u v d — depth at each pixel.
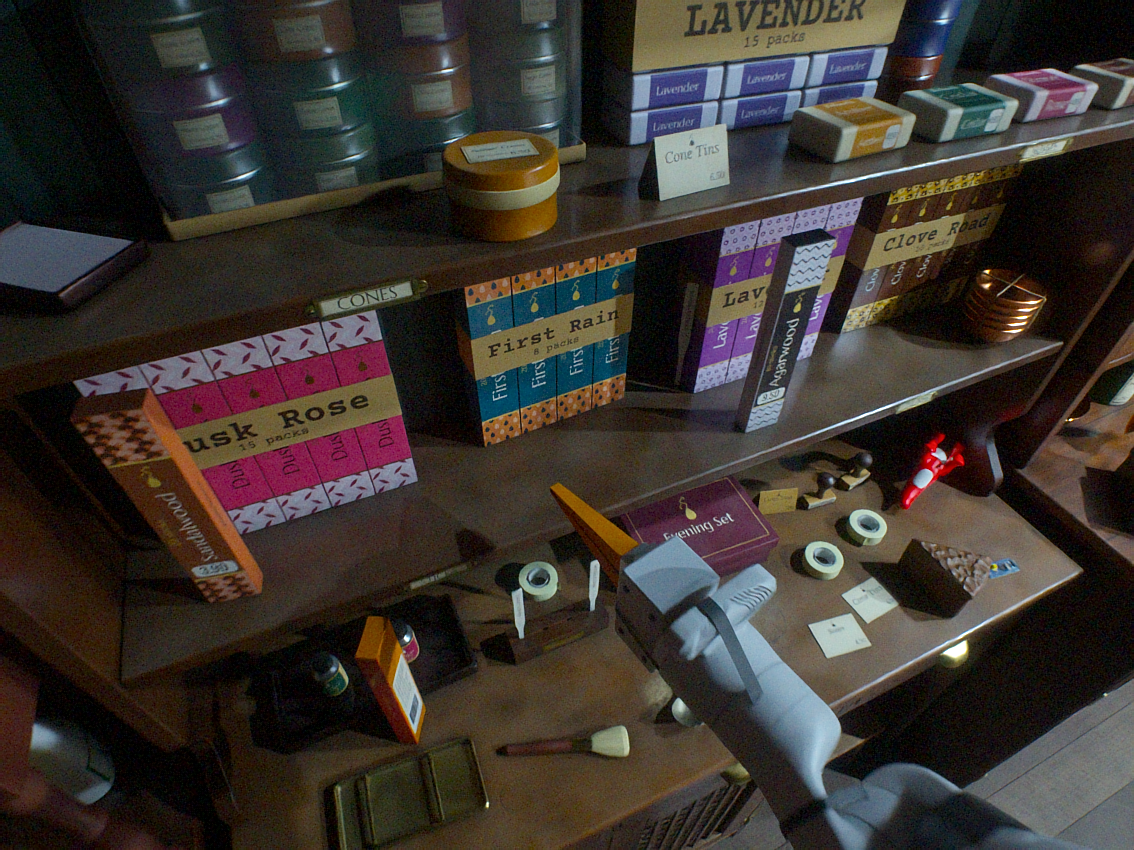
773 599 0.899
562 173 0.487
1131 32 0.678
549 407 0.711
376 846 0.676
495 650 0.848
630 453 0.697
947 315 0.884
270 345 0.501
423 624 0.868
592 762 0.745
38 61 0.391
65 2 0.378
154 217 0.441
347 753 0.753
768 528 0.910
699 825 1.157
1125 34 0.683
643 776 0.734
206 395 0.507
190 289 0.373
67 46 0.392
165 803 0.713
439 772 0.735
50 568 0.469
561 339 0.652
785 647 0.847
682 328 0.719
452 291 0.602
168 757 0.748
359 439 0.600
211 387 0.504
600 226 0.424
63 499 0.521
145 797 0.717
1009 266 0.883
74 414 0.404
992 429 0.991
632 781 0.730
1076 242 0.793
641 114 0.508
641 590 0.452
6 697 0.466
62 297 0.348
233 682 0.801
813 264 0.577
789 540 0.972
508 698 0.801
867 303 0.831
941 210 0.768
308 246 0.408
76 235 0.397
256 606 0.564
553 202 0.415
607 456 0.694
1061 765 1.511
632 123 0.510
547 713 0.787
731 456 0.693
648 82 0.492
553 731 0.771
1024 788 1.476
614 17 0.481
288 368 0.521
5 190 0.426
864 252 0.771
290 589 0.577
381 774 0.734
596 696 0.802
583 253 0.425
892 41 0.547
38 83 0.397
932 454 1.009
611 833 0.815
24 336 0.340
